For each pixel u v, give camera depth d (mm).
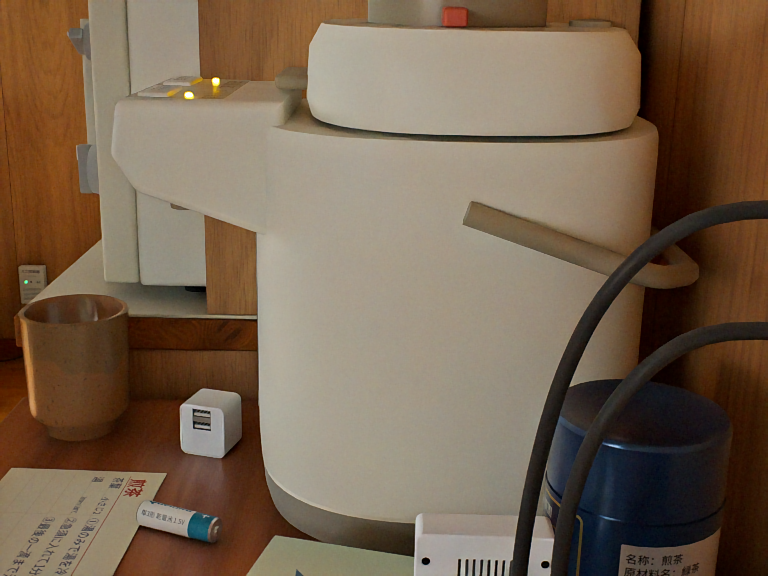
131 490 620
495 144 468
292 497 549
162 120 510
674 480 401
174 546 561
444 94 461
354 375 505
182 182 519
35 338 660
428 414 504
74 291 818
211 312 766
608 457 404
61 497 610
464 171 470
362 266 488
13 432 699
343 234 487
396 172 471
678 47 649
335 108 487
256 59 714
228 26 708
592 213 486
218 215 525
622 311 516
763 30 506
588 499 414
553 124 469
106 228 780
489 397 502
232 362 778
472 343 493
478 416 504
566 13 706
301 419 528
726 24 560
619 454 402
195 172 518
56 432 688
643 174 504
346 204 482
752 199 516
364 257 486
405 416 505
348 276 491
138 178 519
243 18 706
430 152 468
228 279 759
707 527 415
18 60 2844
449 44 460
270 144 508
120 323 678
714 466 408
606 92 479
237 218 525
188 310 776
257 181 519
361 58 471
